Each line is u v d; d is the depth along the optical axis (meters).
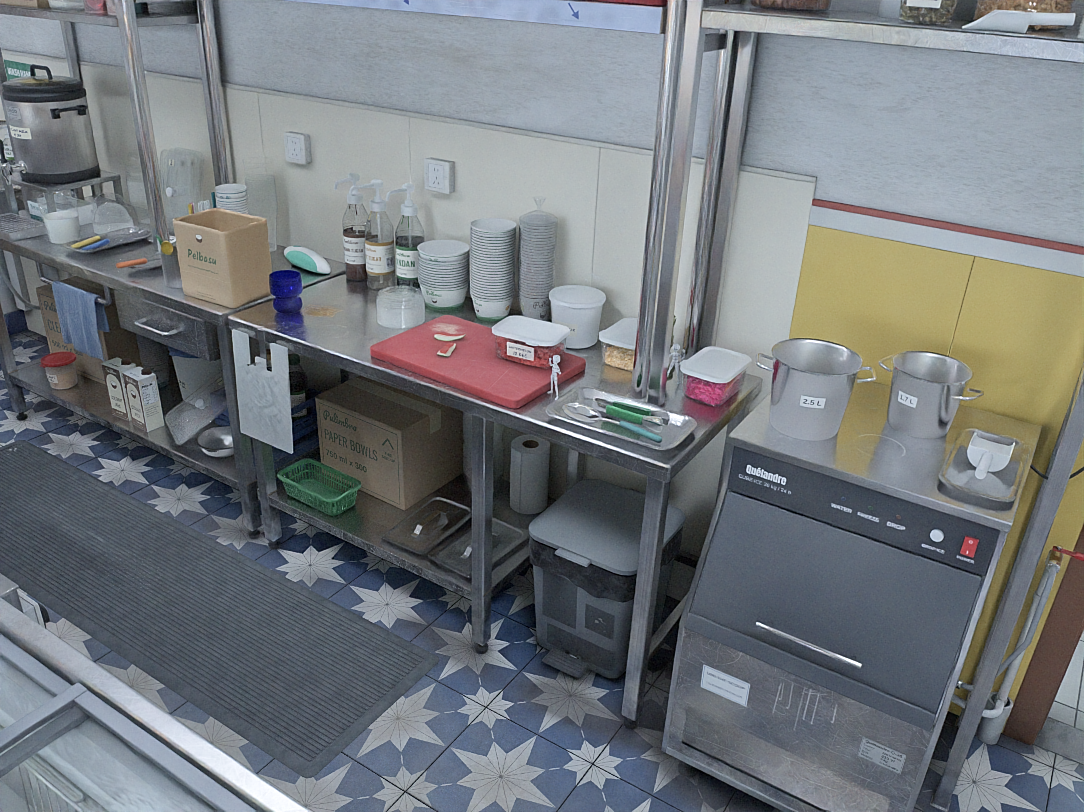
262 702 2.153
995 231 1.752
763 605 1.732
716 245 2.049
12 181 2.953
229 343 2.433
